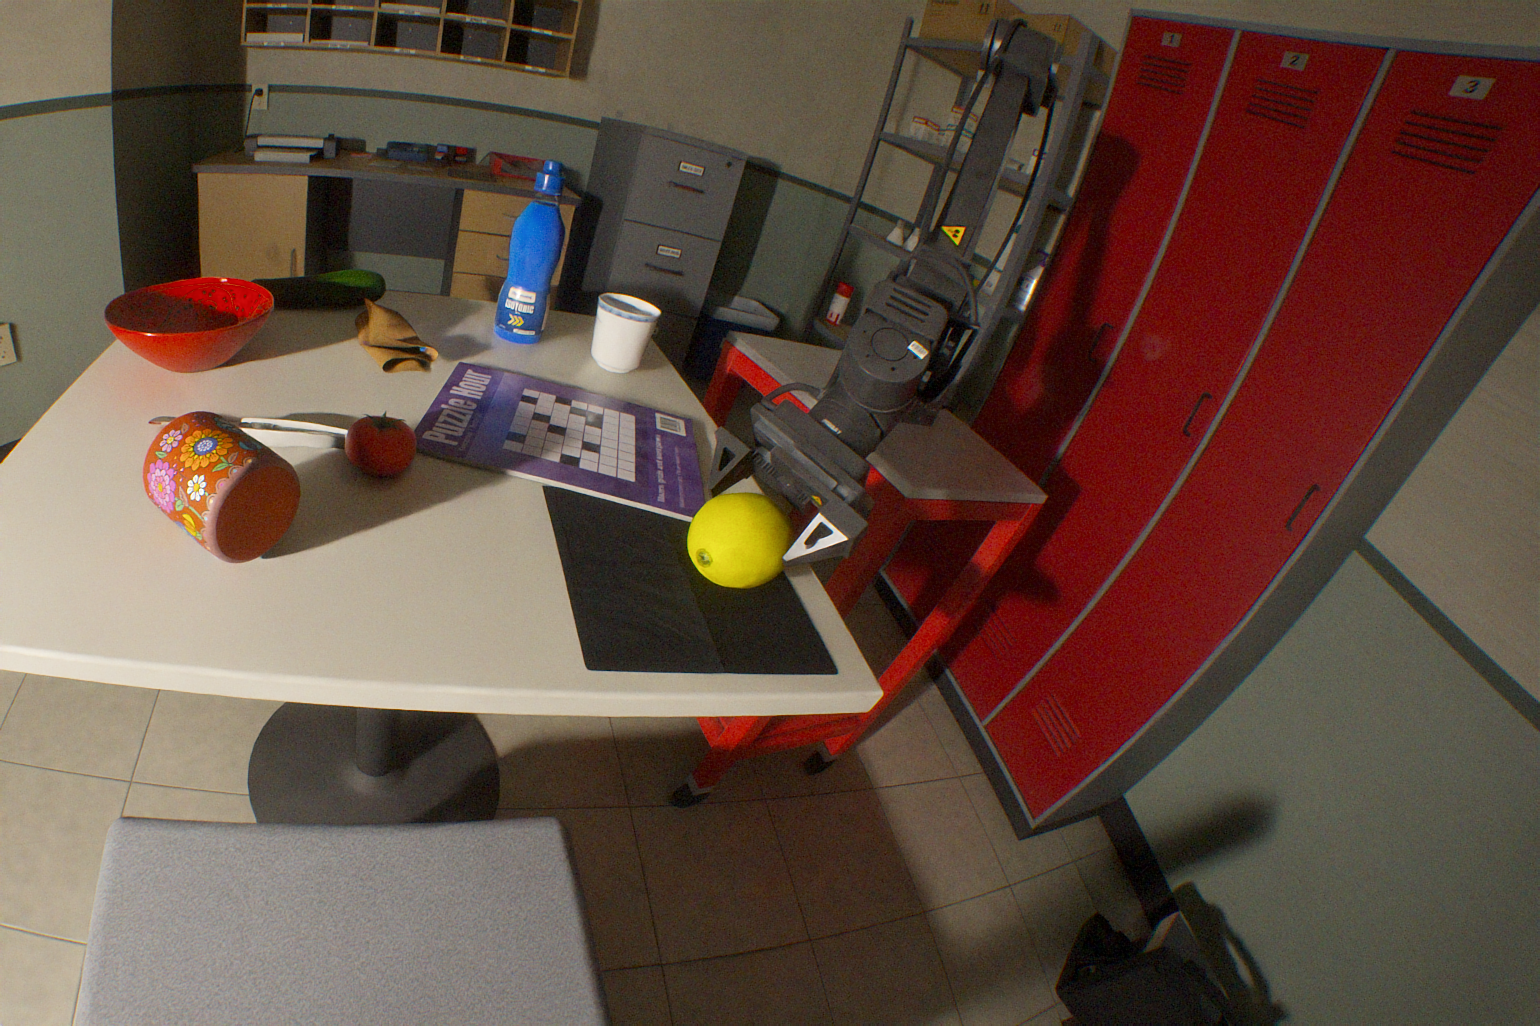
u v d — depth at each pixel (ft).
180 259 8.201
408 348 2.382
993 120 1.247
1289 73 1.062
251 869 1.654
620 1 6.504
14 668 1.140
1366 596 1.537
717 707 1.300
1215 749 2.685
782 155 7.864
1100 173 2.743
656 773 3.887
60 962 2.469
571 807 3.641
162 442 1.289
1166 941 1.946
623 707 1.275
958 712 4.469
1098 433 3.160
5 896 2.638
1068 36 2.838
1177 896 2.681
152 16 5.307
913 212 6.418
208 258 6.866
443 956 1.546
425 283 9.280
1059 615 3.493
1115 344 2.934
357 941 1.546
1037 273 4.365
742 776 3.924
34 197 4.112
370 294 2.598
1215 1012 1.525
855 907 3.207
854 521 1.247
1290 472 1.663
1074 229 3.119
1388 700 1.303
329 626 1.285
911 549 5.189
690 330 7.685
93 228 4.666
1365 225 0.944
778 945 3.024
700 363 8.962
